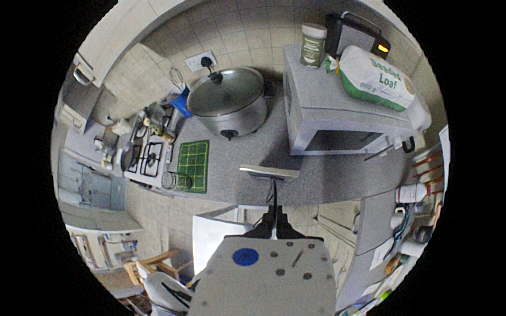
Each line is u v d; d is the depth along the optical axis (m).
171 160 0.557
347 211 0.512
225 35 0.352
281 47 0.401
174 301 0.076
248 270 0.058
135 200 1.593
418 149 0.232
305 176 0.423
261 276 0.052
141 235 1.347
